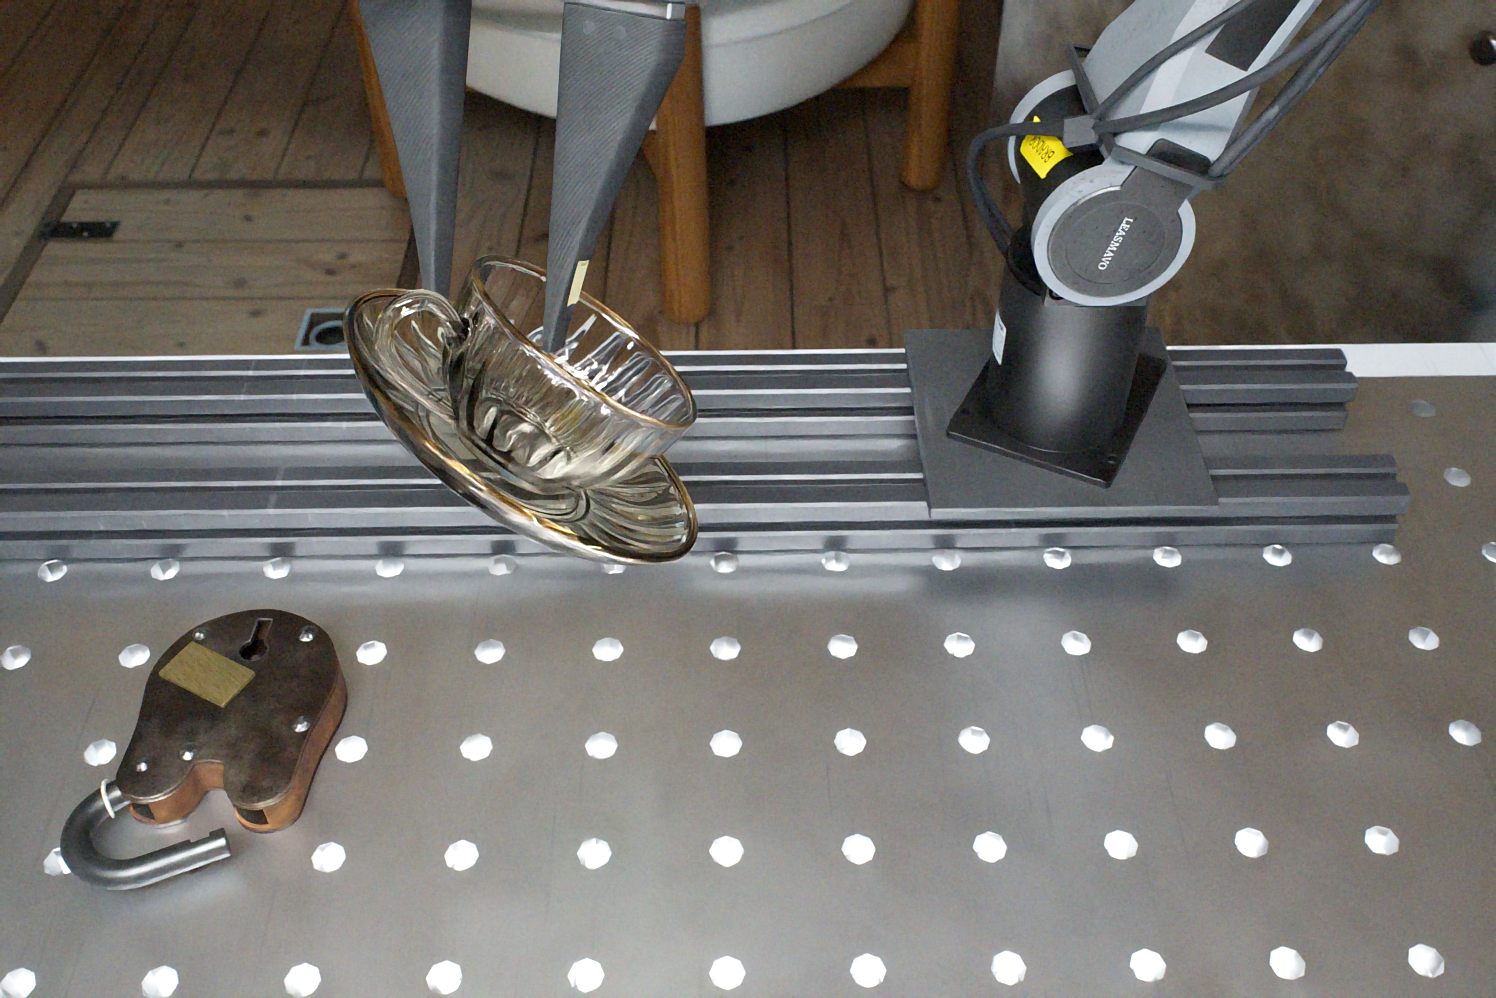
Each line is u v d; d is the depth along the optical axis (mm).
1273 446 730
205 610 652
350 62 2728
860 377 719
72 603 654
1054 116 600
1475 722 611
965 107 2622
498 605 654
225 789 562
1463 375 769
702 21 1937
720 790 586
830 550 679
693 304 2136
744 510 658
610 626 646
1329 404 731
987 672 629
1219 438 734
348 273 2266
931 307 2211
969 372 713
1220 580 667
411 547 670
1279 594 661
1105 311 612
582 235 505
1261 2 525
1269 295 1368
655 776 591
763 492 662
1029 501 650
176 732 580
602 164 491
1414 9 1127
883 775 591
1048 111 605
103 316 2188
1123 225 571
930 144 2349
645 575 667
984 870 561
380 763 595
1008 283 632
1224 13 523
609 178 495
